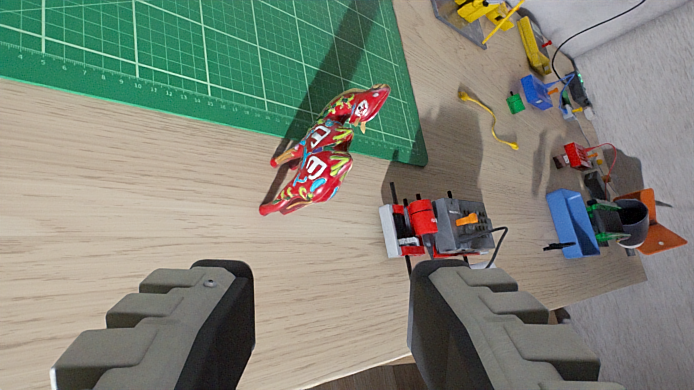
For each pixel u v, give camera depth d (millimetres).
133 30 294
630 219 1030
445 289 88
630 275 1039
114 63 277
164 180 279
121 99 273
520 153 765
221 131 323
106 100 269
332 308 346
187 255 275
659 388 1153
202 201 294
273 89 372
